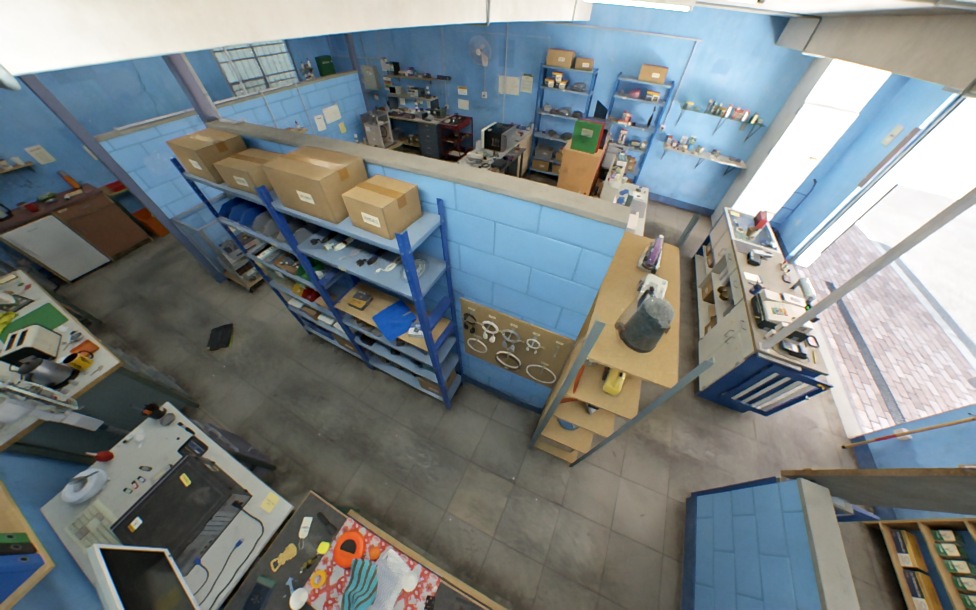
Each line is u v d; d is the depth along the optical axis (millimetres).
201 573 1166
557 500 2106
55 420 1416
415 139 6335
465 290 1713
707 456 2330
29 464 1483
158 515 1171
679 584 1765
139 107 3693
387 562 1247
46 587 992
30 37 437
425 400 2611
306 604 1142
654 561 1851
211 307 3207
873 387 2798
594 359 1099
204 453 1502
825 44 2225
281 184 1233
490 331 1837
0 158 2827
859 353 3101
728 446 2386
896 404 2667
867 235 4987
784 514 1308
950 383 2847
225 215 1877
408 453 2295
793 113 3301
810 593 1058
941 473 847
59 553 1146
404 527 1950
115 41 524
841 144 3590
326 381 2677
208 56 4161
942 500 955
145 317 3061
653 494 2137
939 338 3299
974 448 1644
